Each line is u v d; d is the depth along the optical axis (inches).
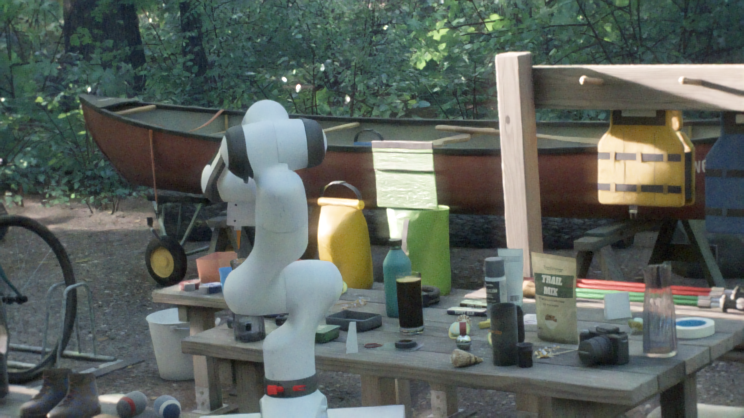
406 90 655.36
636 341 166.90
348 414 160.65
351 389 273.96
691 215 292.08
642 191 230.35
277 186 145.21
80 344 304.45
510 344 161.34
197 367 265.61
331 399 269.00
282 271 151.58
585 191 295.19
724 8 461.54
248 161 145.89
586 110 457.79
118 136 365.66
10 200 467.85
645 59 517.07
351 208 253.88
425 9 844.57
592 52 519.88
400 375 165.31
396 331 177.88
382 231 385.15
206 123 367.65
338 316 182.95
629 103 227.40
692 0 637.08
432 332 176.38
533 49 551.41
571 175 295.02
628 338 168.23
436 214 245.65
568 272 166.63
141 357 303.44
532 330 173.86
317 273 151.80
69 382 201.35
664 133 227.89
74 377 200.89
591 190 294.55
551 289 168.14
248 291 150.57
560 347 166.85
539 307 169.79
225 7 764.39
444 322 180.40
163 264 359.13
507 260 180.66
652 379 154.14
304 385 151.86
